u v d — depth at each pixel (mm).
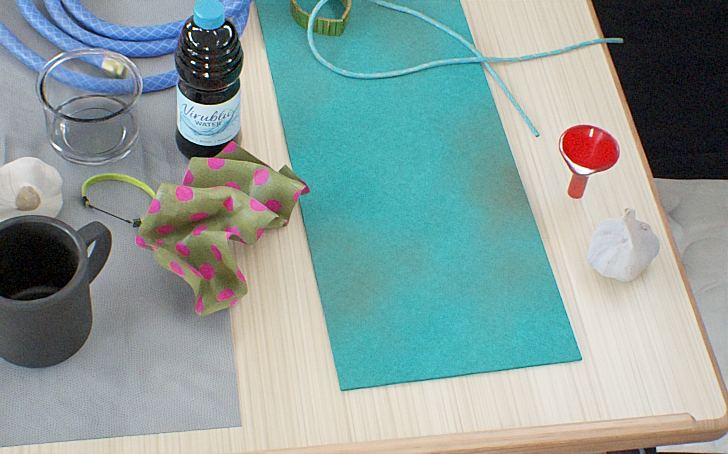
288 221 1228
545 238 1246
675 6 1889
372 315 1175
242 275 1166
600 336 1187
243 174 1219
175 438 1092
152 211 1167
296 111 1308
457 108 1328
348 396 1129
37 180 1175
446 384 1144
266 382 1130
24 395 1102
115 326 1149
